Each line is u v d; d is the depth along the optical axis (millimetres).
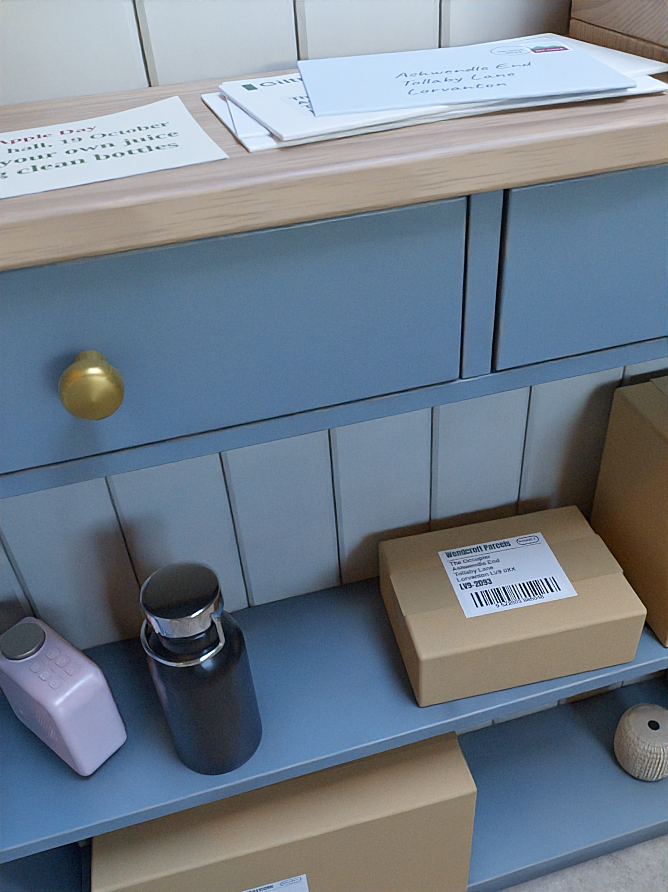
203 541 709
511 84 394
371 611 761
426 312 410
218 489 679
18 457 395
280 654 727
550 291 424
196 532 701
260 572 752
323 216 354
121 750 659
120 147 379
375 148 357
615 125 368
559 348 449
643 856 966
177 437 418
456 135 365
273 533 727
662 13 425
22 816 618
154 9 457
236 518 706
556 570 695
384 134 373
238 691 593
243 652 589
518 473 770
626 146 374
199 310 375
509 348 439
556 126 367
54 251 330
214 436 422
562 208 396
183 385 396
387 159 347
